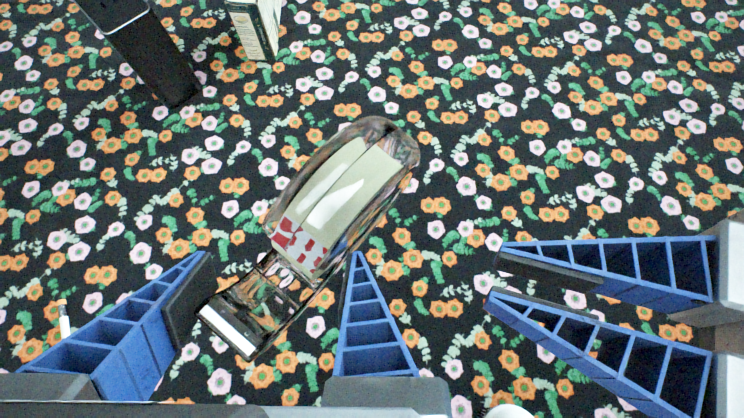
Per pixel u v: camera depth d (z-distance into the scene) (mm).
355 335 106
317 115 459
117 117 456
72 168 433
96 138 446
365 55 491
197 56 488
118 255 398
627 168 437
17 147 442
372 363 99
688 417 99
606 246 123
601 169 436
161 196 421
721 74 483
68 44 494
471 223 413
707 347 133
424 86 474
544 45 498
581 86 476
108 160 436
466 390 356
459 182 429
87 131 449
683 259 123
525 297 119
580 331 123
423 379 84
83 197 421
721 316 113
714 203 422
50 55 488
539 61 489
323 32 503
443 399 79
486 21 511
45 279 389
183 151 441
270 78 477
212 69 482
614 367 110
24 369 92
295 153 441
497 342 371
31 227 408
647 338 108
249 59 482
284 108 462
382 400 79
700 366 105
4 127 451
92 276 391
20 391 82
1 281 388
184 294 125
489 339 372
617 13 518
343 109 462
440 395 80
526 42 499
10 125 452
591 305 383
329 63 486
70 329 373
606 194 425
